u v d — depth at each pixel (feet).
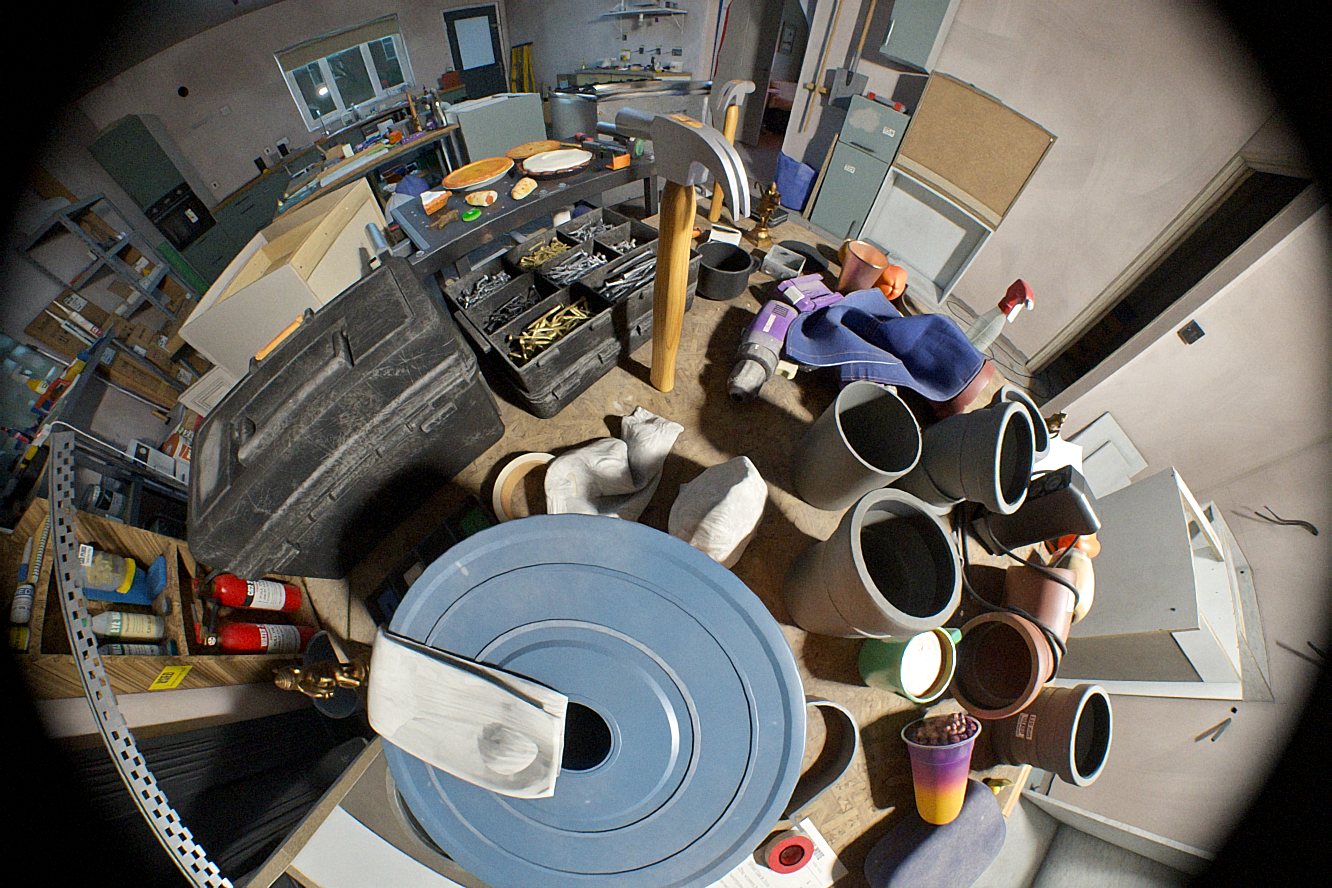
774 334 1.473
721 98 1.406
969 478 0.956
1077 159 2.488
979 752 0.710
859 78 4.351
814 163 7.047
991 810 0.449
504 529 0.444
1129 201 2.083
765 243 2.173
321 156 4.674
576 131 5.059
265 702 1.280
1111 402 2.852
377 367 0.689
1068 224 3.360
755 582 1.143
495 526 0.445
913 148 4.426
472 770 0.248
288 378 0.689
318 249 1.899
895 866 0.423
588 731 0.455
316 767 1.226
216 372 1.755
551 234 1.556
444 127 4.048
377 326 0.742
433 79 8.337
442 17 6.289
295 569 0.709
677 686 0.361
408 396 0.805
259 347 1.921
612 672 0.363
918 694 0.721
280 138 5.275
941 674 0.746
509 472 1.202
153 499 1.756
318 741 1.423
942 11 2.106
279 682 0.405
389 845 0.461
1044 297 4.656
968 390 1.242
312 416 0.594
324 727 1.602
